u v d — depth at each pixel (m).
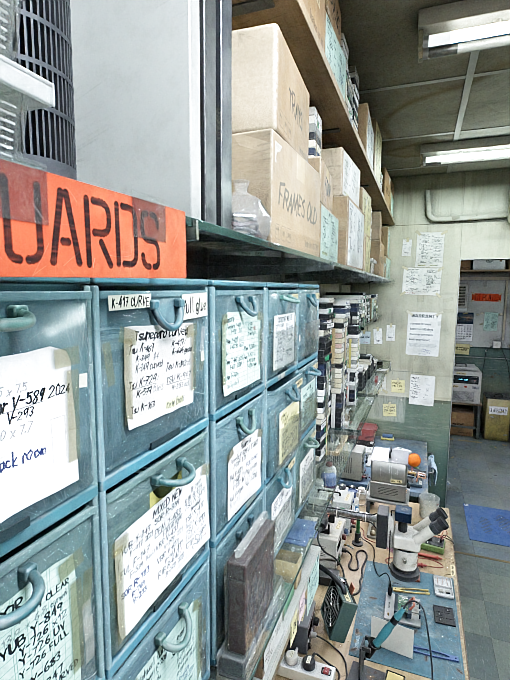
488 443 5.378
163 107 0.456
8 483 0.265
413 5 1.177
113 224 0.270
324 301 1.455
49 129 0.374
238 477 0.625
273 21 0.719
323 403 1.258
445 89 1.669
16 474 0.270
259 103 0.649
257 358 0.675
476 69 1.516
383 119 1.968
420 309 3.009
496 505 3.833
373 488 2.085
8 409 0.263
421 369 3.050
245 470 0.648
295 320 0.872
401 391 3.112
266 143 0.639
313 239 0.863
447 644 1.370
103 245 0.263
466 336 5.916
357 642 1.376
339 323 1.541
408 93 1.705
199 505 0.515
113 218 0.270
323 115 1.108
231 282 0.571
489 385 5.886
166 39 0.446
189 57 0.440
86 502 0.337
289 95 0.709
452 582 1.660
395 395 3.131
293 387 0.826
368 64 1.487
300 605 0.945
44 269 0.223
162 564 0.443
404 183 2.958
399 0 1.157
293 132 0.746
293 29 0.741
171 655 0.470
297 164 0.747
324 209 0.997
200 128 0.478
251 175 0.653
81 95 0.490
